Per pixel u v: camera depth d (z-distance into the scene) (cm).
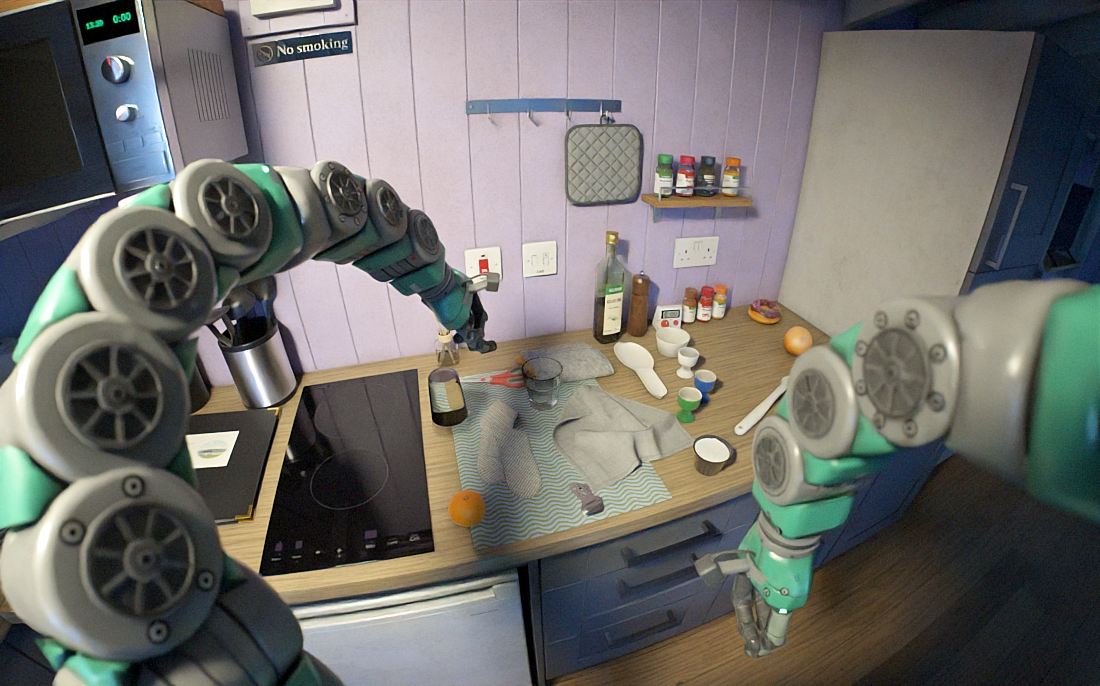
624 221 109.7
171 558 14.9
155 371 17.0
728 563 35.8
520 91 86.7
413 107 81.8
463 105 84.7
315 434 82.7
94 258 15.2
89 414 13.5
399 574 58.1
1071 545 128.8
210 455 72.2
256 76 68.2
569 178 97.3
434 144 86.9
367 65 74.7
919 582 131.5
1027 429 11.8
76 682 11.0
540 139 93.3
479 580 69.0
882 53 82.6
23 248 63.0
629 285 119.6
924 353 16.4
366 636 68.4
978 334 14.0
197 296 20.7
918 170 82.7
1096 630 96.1
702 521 80.2
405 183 89.1
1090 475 9.1
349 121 79.0
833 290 116.2
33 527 11.2
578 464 78.3
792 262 130.8
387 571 58.3
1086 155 179.7
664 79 93.8
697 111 100.1
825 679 107.7
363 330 102.4
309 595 55.1
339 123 78.5
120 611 11.8
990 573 127.6
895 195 90.4
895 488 121.4
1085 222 247.4
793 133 111.0
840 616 125.9
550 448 82.3
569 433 85.6
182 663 14.1
